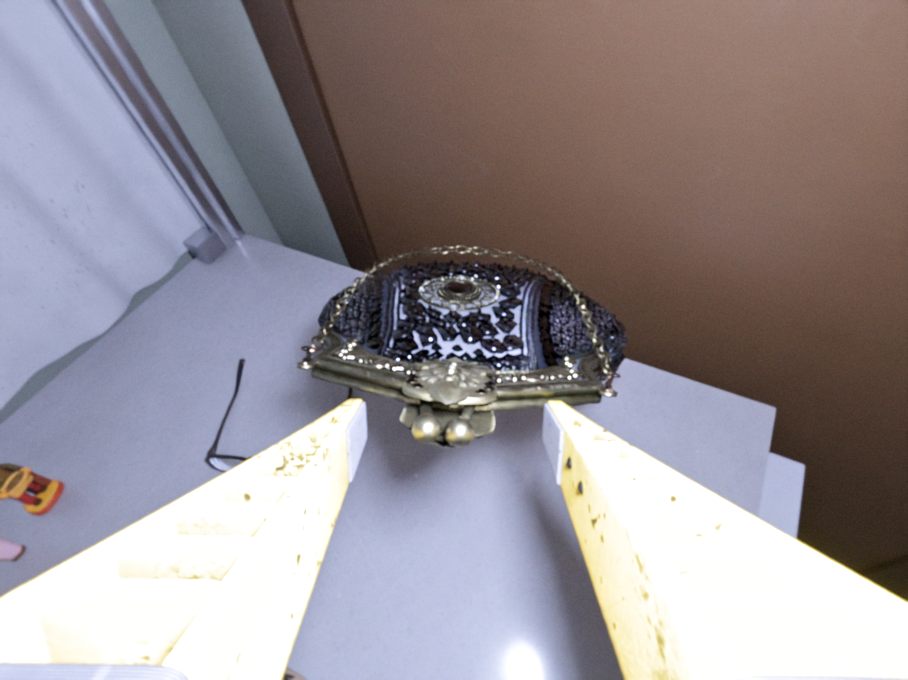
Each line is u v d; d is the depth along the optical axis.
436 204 0.634
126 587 0.060
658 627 0.062
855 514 0.676
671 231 0.484
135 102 0.552
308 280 0.661
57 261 0.578
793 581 0.067
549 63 0.419
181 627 0.059
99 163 0.596
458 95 0.491
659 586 0.062
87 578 0.065
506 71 0.445
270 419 0.524
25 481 0.463
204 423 0.533
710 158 0.410
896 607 0.057
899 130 0.331
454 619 0.380
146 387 0.578
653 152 0.432
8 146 0.515
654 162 0.438
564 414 0.126
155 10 0.638
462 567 0.404
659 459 0.439
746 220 0.435
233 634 0.058
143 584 0.060
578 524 0.103
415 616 0.385
